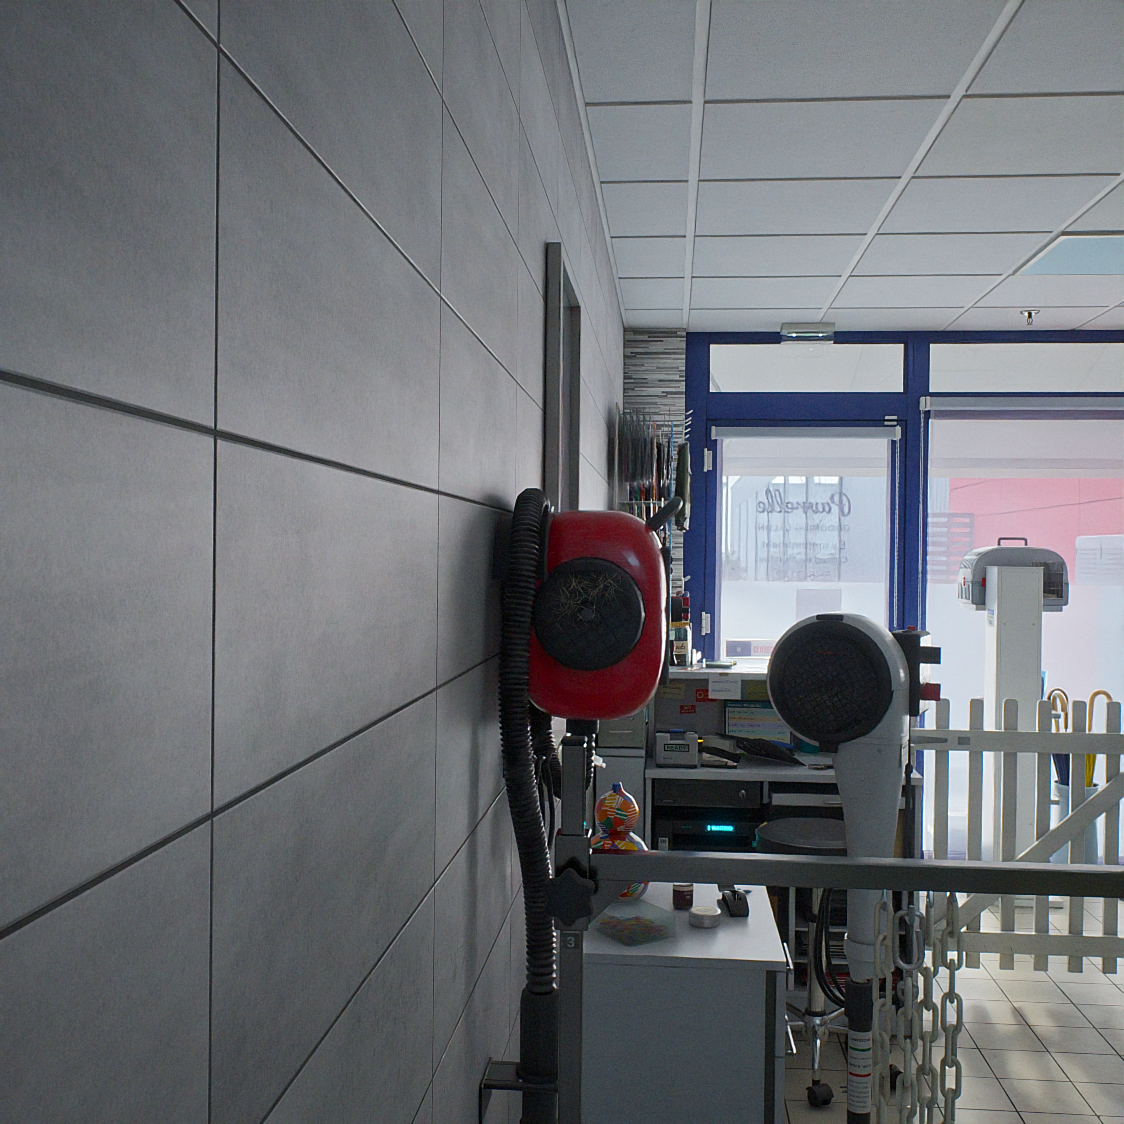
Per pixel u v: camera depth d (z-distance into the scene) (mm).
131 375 527
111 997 516
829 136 3061
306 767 789
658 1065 2158
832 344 5964
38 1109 457
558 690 1643
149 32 541
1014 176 3371
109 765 511
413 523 1106
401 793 1070
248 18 665
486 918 1581
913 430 5666
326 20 813
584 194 3117
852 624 1822
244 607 670
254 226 679
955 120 2939
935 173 3345
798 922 3802
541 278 2139
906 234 3985
